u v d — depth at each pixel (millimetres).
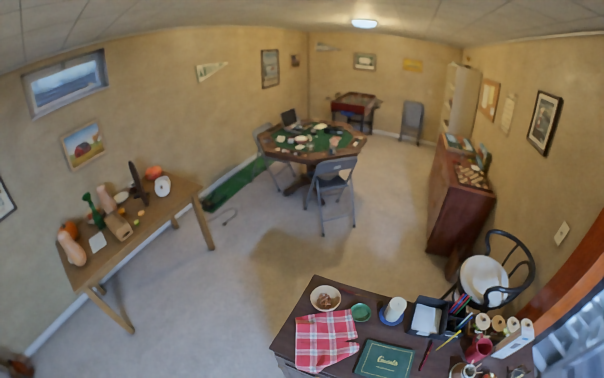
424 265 1995
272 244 2324
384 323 775
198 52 2255
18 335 599
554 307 488
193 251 2191
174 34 1861
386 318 787
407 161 3846
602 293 467
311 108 5355
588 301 417
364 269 2029
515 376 407
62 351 864
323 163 2113
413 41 3594
